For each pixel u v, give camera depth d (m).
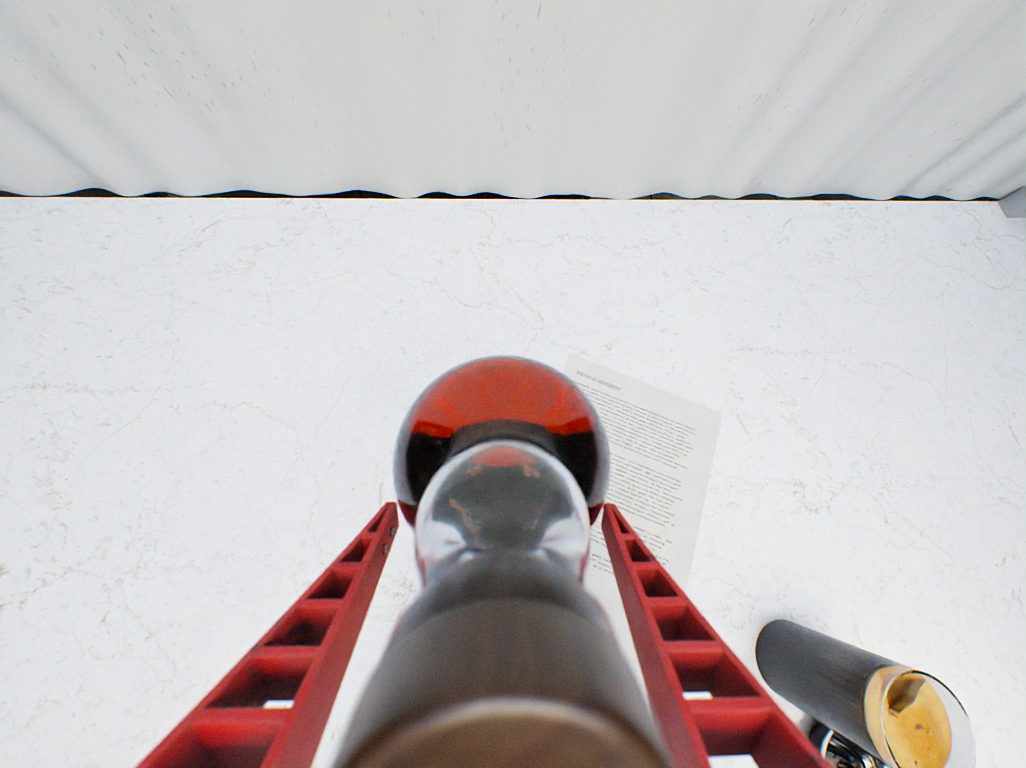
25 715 0.314
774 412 0.480
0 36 0.327
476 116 0.436
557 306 0.496
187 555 0.363
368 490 0.399
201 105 0.396
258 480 0.391
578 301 0.502
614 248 0.537
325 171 0.484
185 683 0.332
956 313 0.566
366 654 0.352
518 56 0.377
